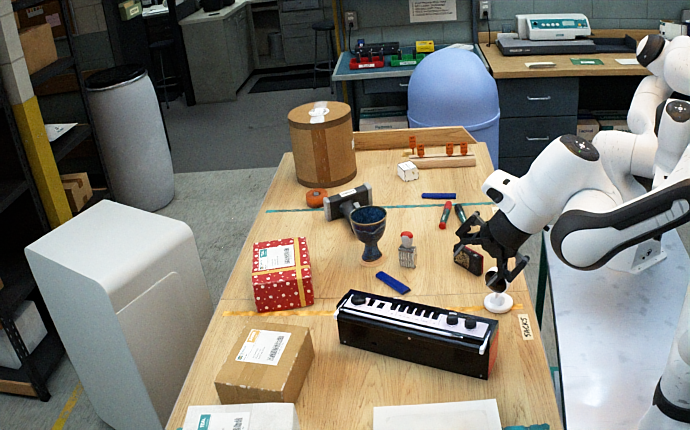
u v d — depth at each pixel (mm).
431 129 2210
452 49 2723
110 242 1812
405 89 3264
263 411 973
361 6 3620
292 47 6552
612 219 791
